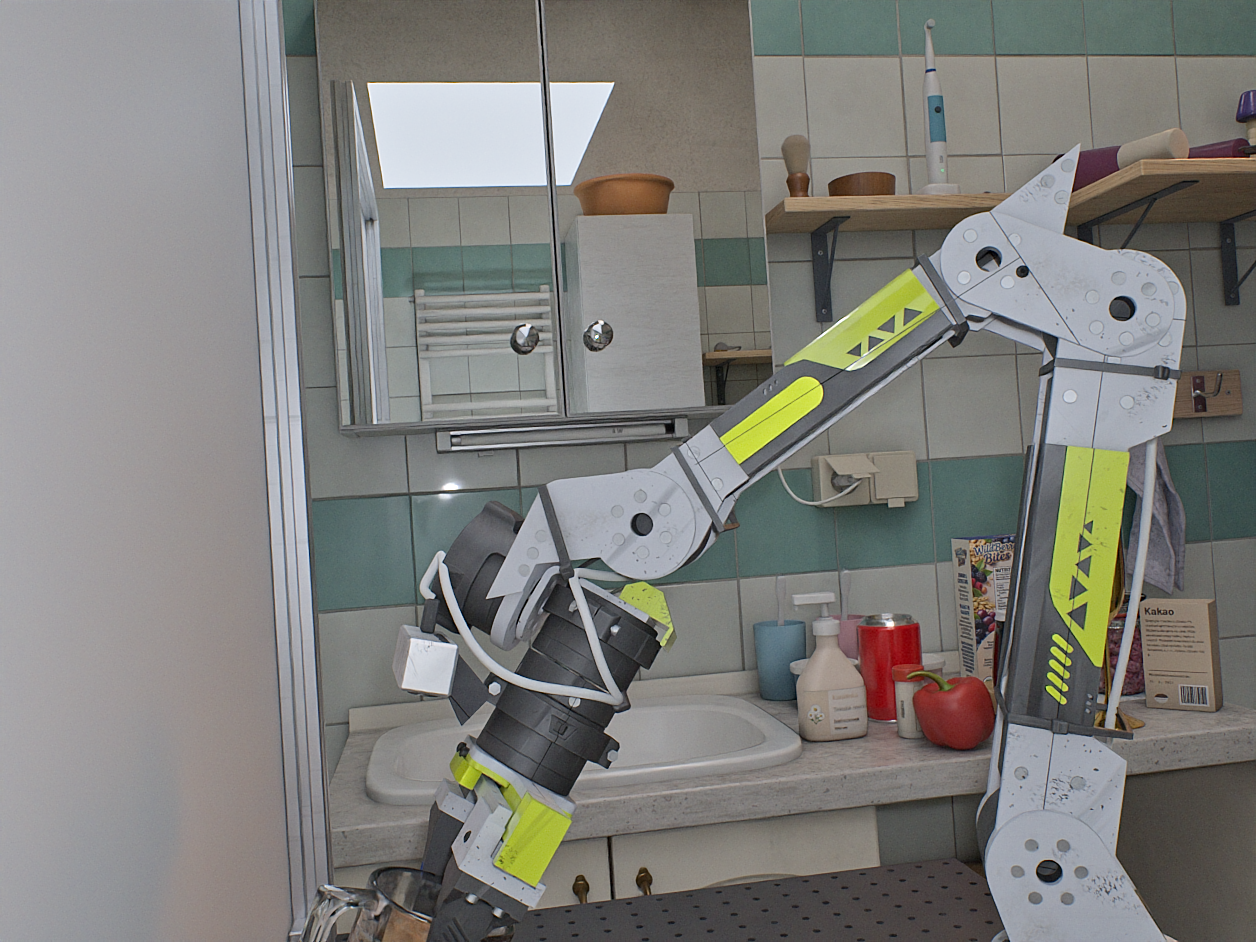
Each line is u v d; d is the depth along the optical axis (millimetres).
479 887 511
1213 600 1323
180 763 556
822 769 1160
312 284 1525
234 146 824
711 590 1605
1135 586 582
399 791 1131
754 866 1143
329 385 1525
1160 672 1333
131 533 495
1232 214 1704
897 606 1651
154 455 542
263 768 786
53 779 383
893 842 1640
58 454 407
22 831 353
